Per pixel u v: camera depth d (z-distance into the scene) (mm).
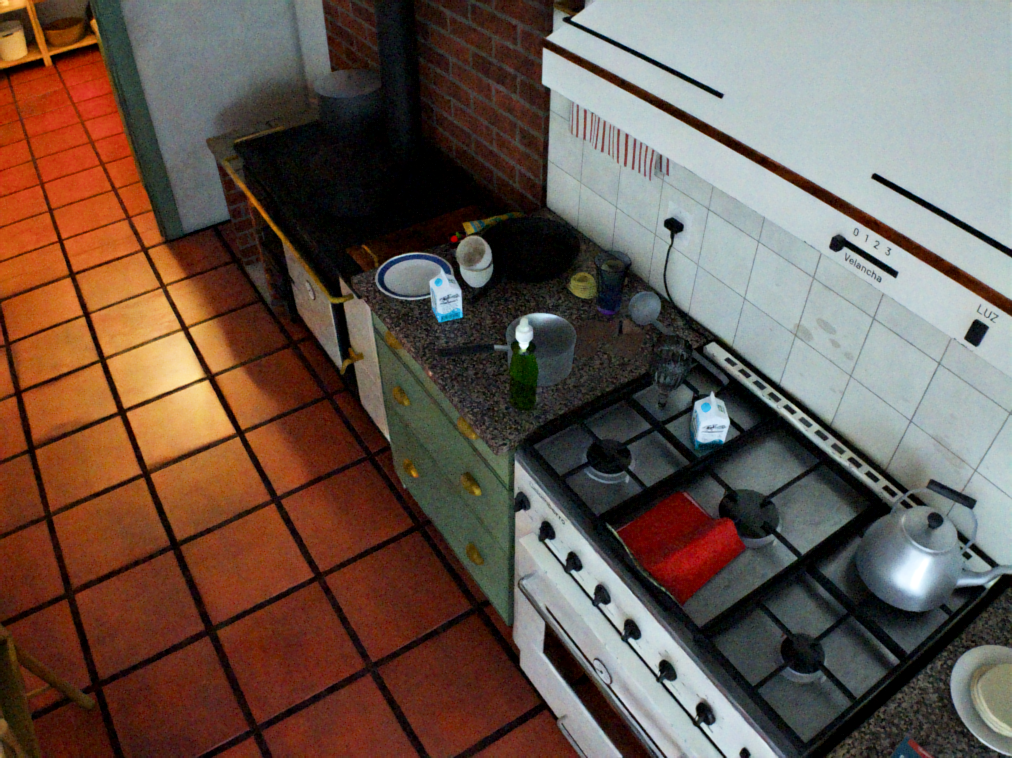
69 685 1983
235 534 2524
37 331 3275
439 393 1910
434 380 1779
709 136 928
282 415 2920
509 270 1974
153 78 3284
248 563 2444
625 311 1930
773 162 861
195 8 3208
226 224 3870
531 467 1595
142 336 3245
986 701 1159
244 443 2817
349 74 2638
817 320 1567
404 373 2090
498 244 2127
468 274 1946
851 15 815
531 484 1611
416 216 2390
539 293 1980
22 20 5560
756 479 1579
